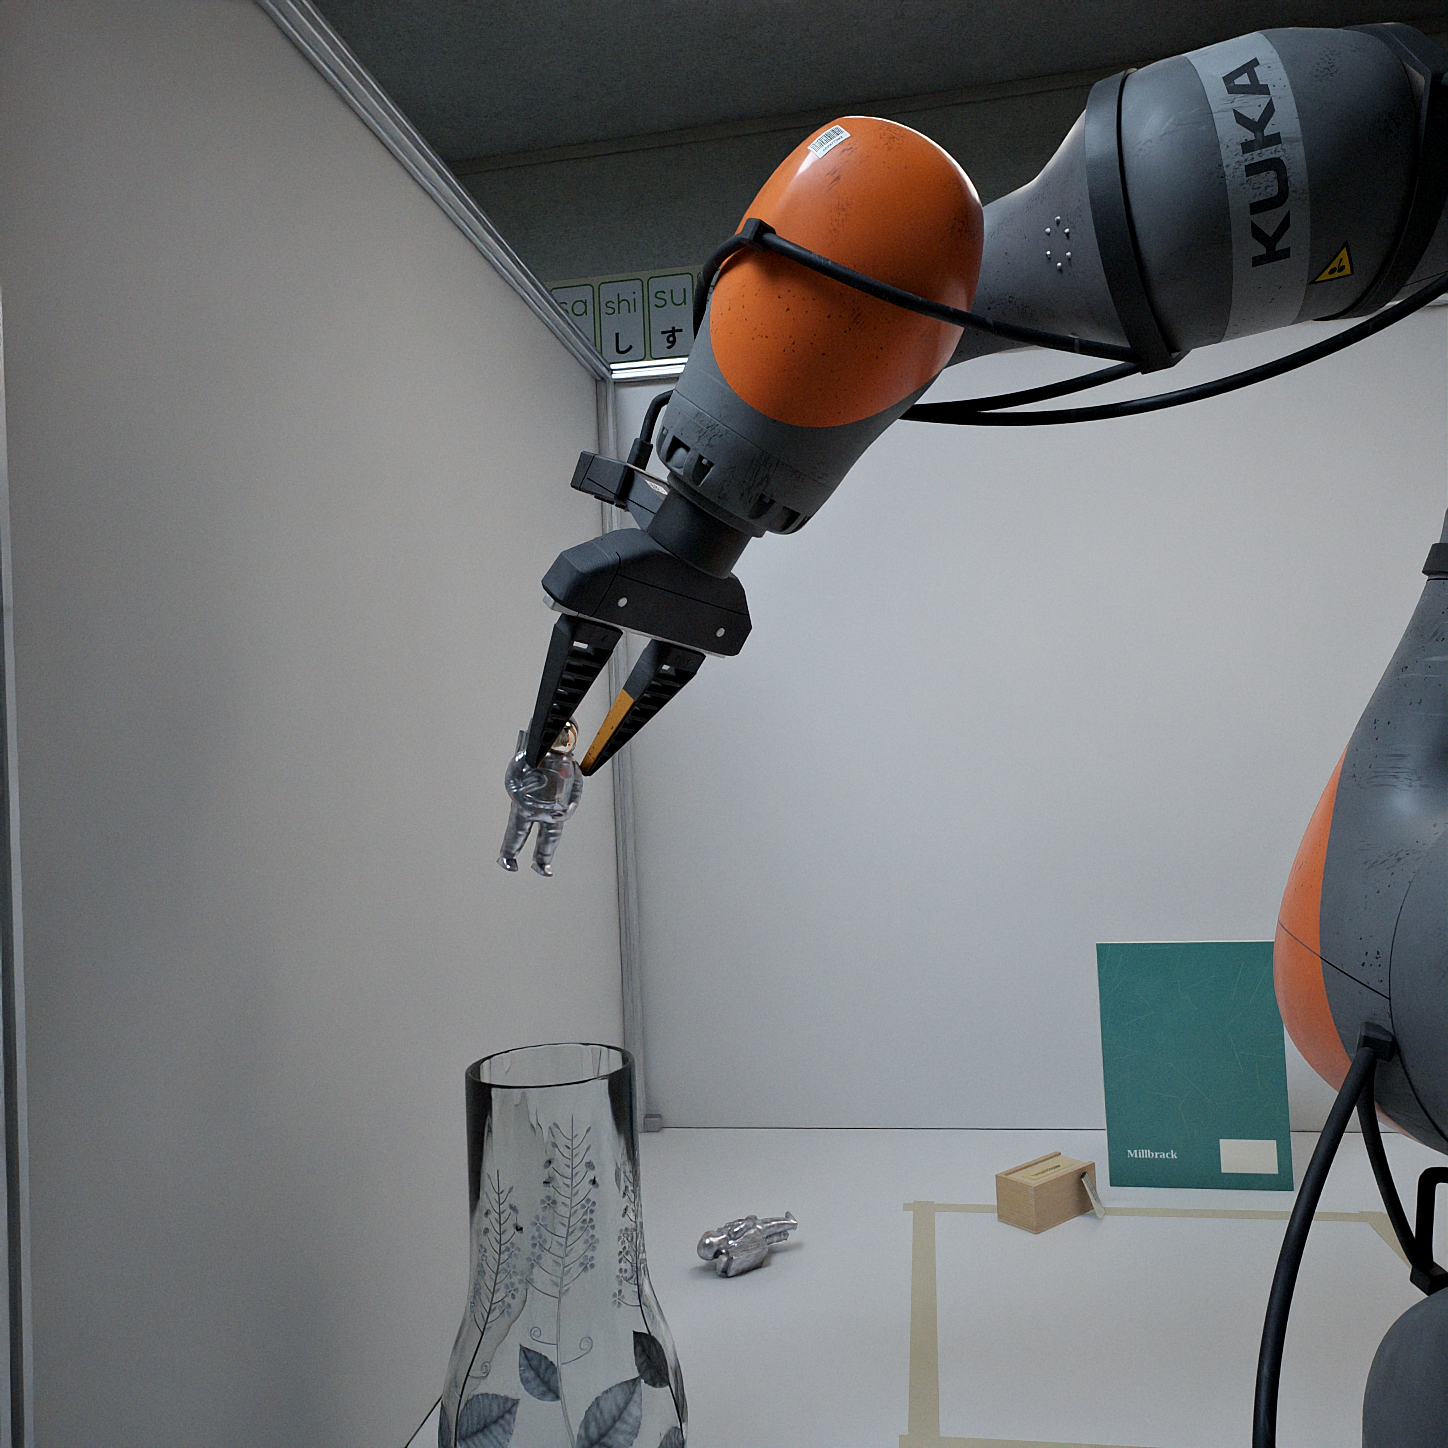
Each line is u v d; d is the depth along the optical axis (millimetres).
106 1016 582
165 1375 614
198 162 696
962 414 671
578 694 699
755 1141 1505
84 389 588
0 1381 482
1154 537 1494
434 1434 894
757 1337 1014
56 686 559
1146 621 1494
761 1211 1282
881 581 1544
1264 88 546
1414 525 1450
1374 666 1454
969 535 1528
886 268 585
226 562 702
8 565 505
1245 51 560
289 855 756
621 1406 689
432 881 974
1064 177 615
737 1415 900
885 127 589
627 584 656
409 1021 919
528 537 1267
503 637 1173
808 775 1554
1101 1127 1492
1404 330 1455
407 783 936
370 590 888
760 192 622
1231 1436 849
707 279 647
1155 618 1492
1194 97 555
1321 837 580
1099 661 1502
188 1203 639
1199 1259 1125
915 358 617
